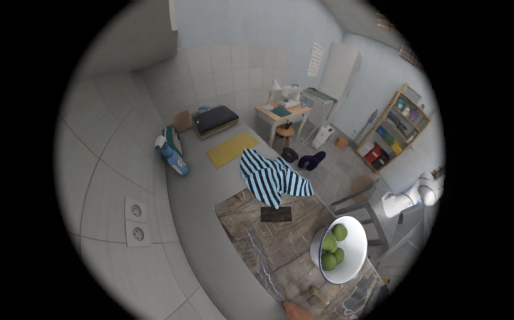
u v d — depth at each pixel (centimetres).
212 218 34.9
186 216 34.4
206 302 12.2
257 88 107.0
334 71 121.5
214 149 57.1
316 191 127.1
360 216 91.9
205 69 64.4
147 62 27.0
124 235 9.3
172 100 66.8
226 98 96.8
